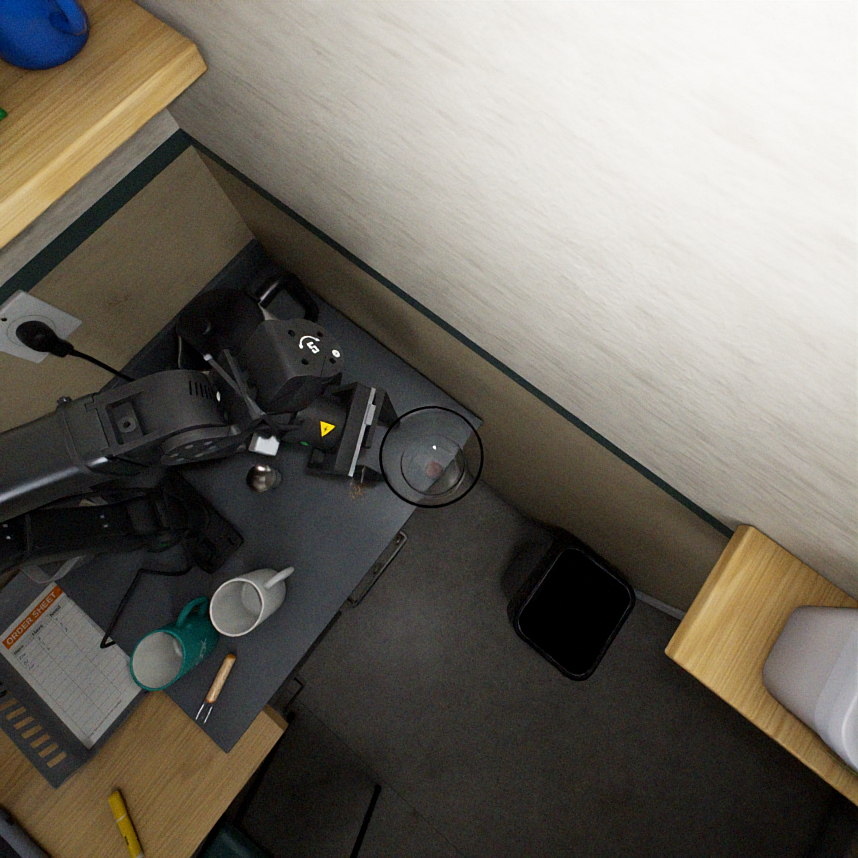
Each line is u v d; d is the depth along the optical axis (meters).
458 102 0.202
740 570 0.354
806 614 0.329
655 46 0.133
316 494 0.680
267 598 0.568
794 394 0.213
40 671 0.757
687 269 0.194
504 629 1.459
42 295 0.501
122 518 0.479
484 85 0.185
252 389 0.328
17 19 0.264
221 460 0.691
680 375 0.262
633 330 0.256
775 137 0.132
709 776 1.363
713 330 0.214
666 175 0.165
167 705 0.750
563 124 0.176
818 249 0.150
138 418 0.283
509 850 1.315
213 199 0.610
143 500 0.514
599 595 1.189
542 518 1.272
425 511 1.548
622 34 0.136
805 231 0.148
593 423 0.415
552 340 0.333
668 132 0.151
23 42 0.275
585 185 0.193
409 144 0.252
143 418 0.280
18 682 0.754
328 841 1.317
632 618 1.470
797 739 0.326
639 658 1.441
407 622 1.462
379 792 1.329
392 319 0.581
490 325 0.386
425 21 0.179
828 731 0.262
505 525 1.538
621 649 1.447
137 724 0.743
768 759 1.375
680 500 0.430
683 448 0.336
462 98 0.199
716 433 0.288
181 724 0.744
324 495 0.679
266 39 0.260
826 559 0.330
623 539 0.761
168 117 0.491
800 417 0.224
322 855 1.309
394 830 1.325
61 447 0.266
